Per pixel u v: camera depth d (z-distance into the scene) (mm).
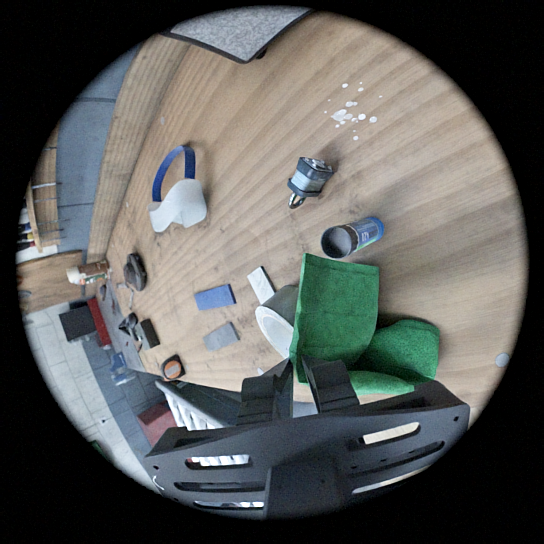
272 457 82
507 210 155
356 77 207
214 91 341
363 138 220
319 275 208
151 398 2620
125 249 849
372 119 209
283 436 82
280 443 82
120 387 2435
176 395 1224
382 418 79
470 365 198
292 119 267
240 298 420
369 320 226
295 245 309
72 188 601
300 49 235
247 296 405
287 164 287
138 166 599
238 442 83
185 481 86
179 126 426
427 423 77
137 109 442
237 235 384
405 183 206
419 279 217
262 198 328
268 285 354
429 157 187
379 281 245
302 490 68
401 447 78
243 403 121
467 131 160
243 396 123
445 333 210
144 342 829
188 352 656
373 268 230
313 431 81
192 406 1115
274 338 312
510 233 157
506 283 166
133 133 501
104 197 684
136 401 2495
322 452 81
